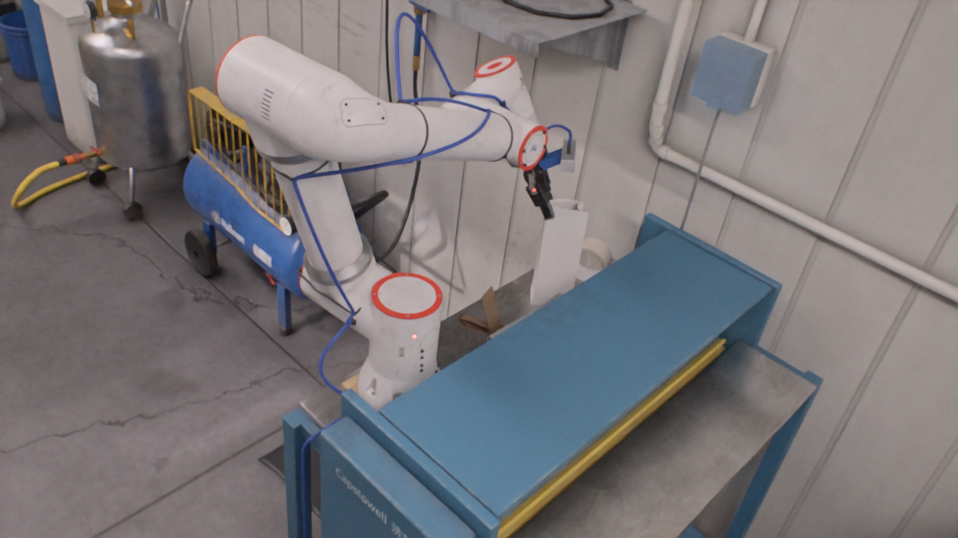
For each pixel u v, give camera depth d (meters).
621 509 1.296
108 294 2.689
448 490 1.099
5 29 3.701
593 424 1.228
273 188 2.320
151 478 2.125
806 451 1.781
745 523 1.850
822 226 1.540
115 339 2.523
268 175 2.370
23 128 3.493
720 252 1.645
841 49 1.421
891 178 1.440
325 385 2.461
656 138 1.718
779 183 1.596
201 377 2.433
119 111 2.838
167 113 2.919
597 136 1.877
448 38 2.109
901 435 1.606
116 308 2.638
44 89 3.491
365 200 2.212
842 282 1.578
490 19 1.488
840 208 1.527
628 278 1.543
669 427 1.453
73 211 3.044
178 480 2.129
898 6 1.332
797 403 1.540
